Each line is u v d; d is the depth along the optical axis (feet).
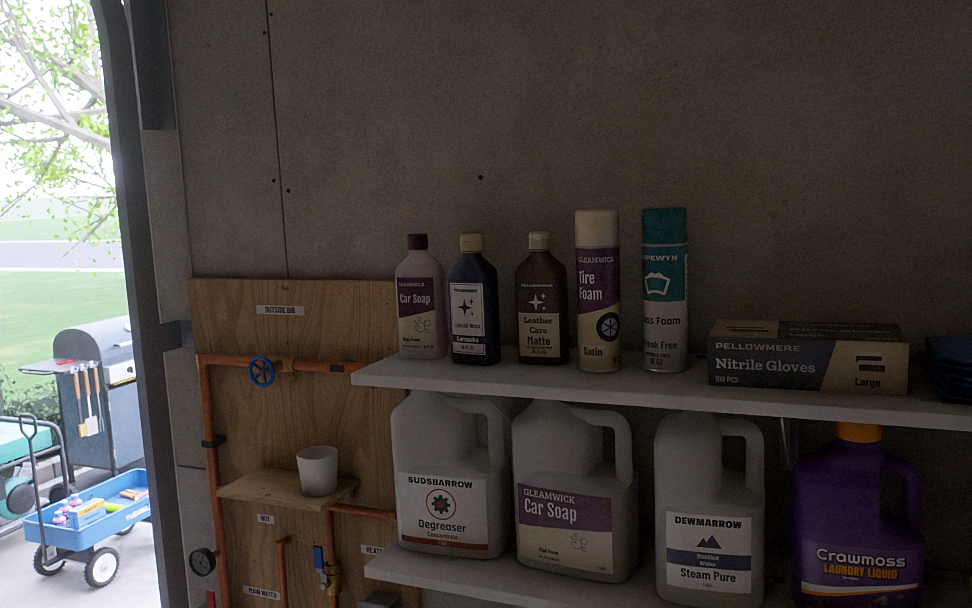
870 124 3.680
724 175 3.968
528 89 4.301
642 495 4.390
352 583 5.213
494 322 4.040
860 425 3.404
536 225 4.399
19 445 14.221
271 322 5.156
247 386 5.315
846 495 3.409
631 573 3.992
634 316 4.257
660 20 3.978
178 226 5.415
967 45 3.486
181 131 5.282
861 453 3.411
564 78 4.214
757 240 3.953
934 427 3.014
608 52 4.103
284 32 4.854
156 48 5.248
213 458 5.375
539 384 3.661
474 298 4.011
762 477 3.693
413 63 4.546
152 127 5.272
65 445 17.313
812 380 3.364
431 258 4.247
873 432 3.404
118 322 17.392
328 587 5.059
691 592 3.645
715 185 3.992
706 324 4.113
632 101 4.092
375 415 4.944
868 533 3.406
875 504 3.380
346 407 5.022
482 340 4.030
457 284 4.048
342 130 4.796
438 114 4.532
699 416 3.692
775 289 3.954
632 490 3.936
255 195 5.122
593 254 3.744
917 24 3.548
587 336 3.820
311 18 4.765
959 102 3.529
